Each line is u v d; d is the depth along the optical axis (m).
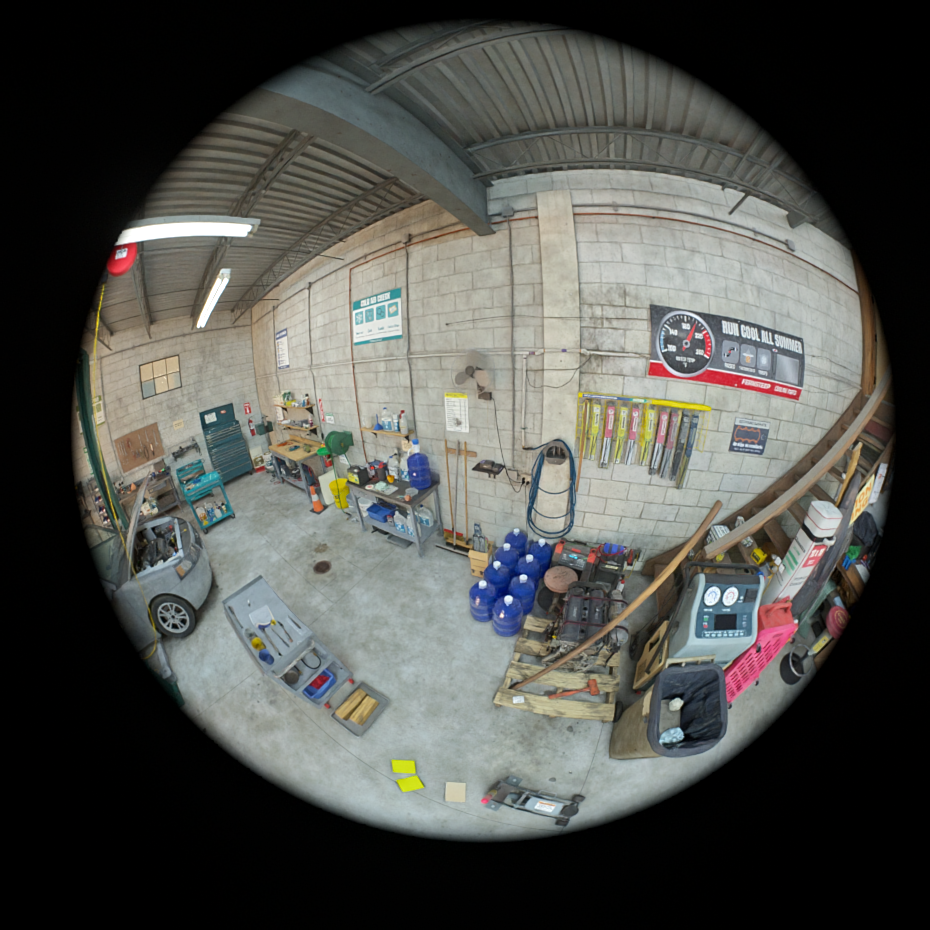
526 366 2.361
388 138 0.752
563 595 2.225
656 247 1.531
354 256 2.772
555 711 1.054
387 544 3.162
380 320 2.873
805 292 0.834
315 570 2.517
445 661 1.635
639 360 1.925
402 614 2.114
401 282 2.615
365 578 2.536
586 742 0.779
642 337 1.856
